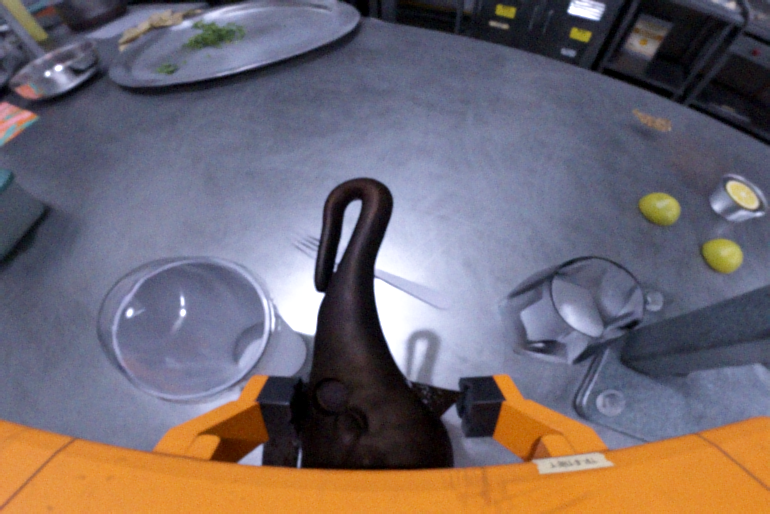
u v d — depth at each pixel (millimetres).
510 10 1654
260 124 427
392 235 335
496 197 357
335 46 545
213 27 563
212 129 427
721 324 160
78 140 441
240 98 464
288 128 420
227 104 457
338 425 85
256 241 334
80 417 242
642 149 404
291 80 484
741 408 224
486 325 289
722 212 341
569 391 258
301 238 334
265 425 87
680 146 412
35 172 410
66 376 261
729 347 151
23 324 287
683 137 424
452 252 325
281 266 320
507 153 391
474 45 546
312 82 478
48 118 490
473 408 86
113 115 468
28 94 476
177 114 452
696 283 304
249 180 375
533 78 485
